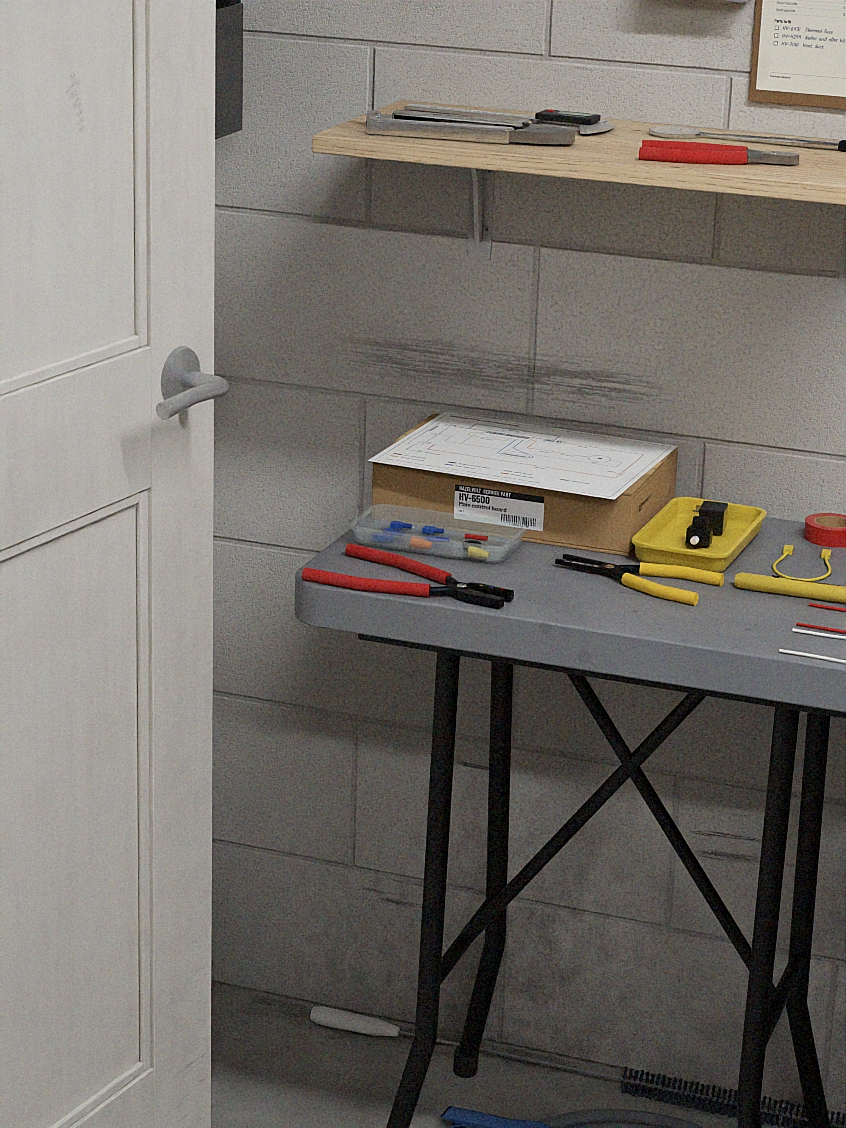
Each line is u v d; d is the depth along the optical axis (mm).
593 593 2536
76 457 2315
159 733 2527
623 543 2644
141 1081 2628
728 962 2999
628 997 3061
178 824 2592
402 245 2862
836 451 2761
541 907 3064
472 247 2831
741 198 2711
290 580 3045
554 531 2666
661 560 2613
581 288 2804
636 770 2699
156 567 2464
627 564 2623
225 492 3039
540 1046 3125
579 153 2524
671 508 2739
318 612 2539
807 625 2461
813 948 2955
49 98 2195
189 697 2563
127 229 2333
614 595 2533
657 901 3007
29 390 2234
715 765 2926
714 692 2480
